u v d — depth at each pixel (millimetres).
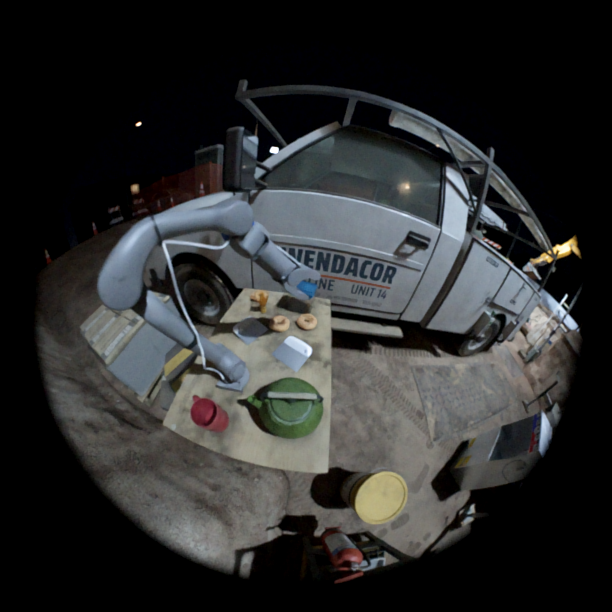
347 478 654
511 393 954
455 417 949
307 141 619
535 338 1701
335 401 1169
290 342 602
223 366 364
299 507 500
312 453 320
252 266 1099
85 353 681
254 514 344
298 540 287
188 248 1023
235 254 1049
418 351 1667
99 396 452
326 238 928
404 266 970
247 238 289
